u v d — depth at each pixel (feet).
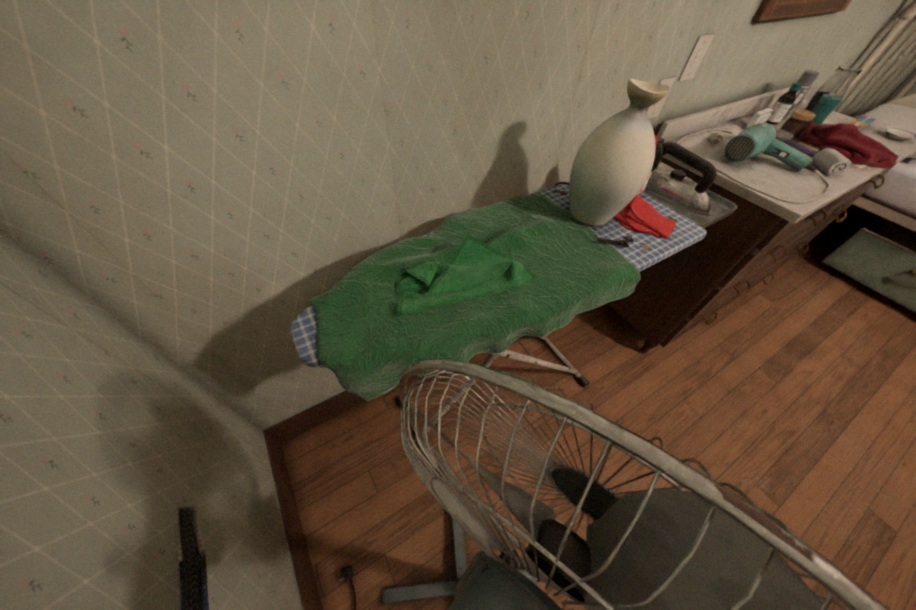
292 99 1.800
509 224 2.682
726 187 3.376
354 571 3.443
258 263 2.359
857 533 3.848
